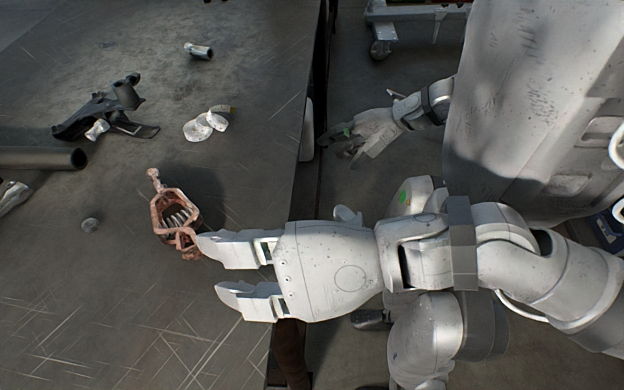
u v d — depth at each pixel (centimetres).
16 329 35.5
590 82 20.7
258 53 70.0
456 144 37.1
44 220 44.5
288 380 83.8
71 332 35.1
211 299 36.8
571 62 20.9
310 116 130.4
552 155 26.1
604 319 22.7
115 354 33.6
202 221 42.6
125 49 73.2
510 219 24.4
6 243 42.4
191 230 39.5
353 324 113.8
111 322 35.6
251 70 66.0
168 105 59.7
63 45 75.3
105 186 47.9
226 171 49.0
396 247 25.6
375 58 221.3
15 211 45.6
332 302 27.5
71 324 35.6
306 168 142.5
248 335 34.3
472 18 31.1
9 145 54.3
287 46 71.4
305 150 139.5
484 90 28.7
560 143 25.2
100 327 35.3
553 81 22.2
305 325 102.1
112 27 80.2
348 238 26.1
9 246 42.1
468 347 45.0
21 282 38.9
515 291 24.5
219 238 29.6
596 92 21.1
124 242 41.9
